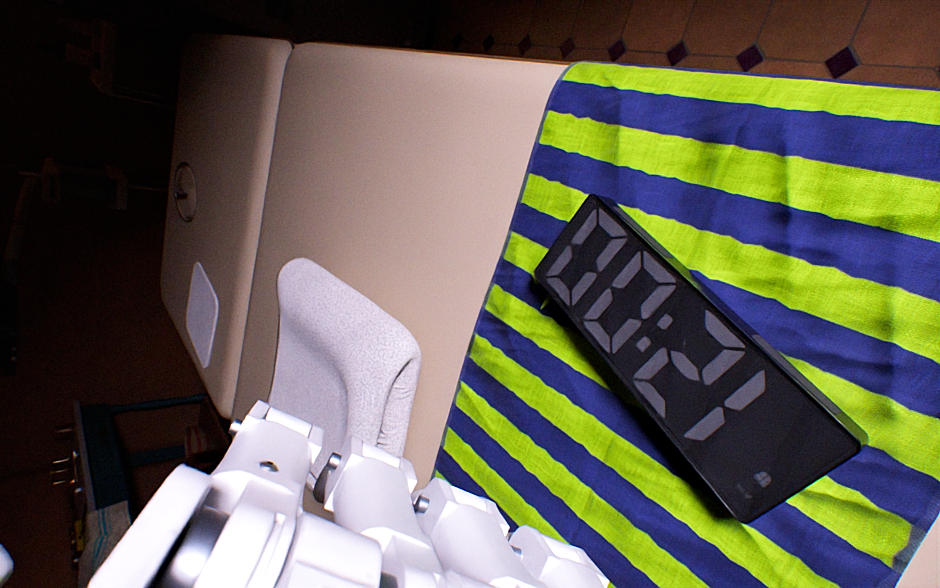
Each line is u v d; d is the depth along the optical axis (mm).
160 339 2566
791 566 243
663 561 291
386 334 440
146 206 2298
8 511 2195
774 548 249
